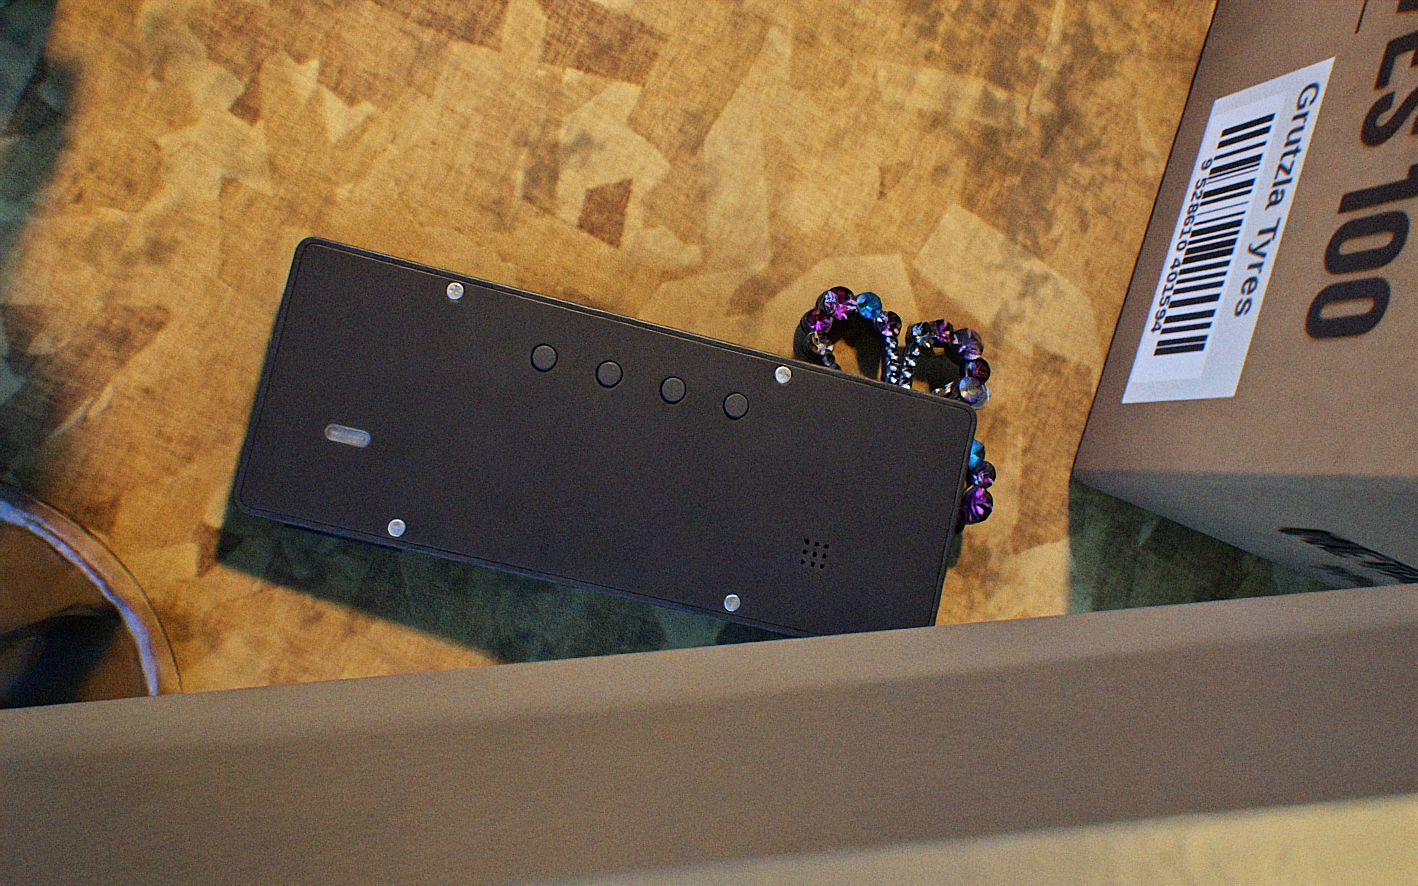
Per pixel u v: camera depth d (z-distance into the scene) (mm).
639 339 304
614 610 325
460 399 296
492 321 298
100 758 53
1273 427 296
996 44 359
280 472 288
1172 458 324
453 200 315
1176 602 373
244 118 302
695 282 333
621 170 328
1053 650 57
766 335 338
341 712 56
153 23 296
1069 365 364
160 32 297
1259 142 336
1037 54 363
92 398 291
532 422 299
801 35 342
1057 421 362
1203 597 375
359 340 293
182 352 297
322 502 290
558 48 323
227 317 300
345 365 292
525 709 55
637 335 304
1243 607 61
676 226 331
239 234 301
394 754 51
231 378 300
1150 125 373
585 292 324
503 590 317
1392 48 304
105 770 52
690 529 304
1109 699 51
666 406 304
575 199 324
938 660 57
